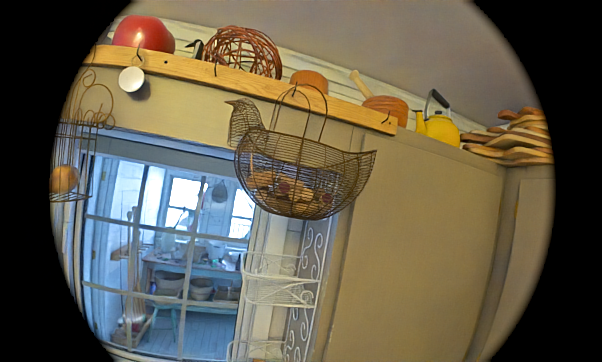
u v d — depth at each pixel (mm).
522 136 590
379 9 531
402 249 566
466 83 750
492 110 876
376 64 777
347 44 701
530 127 586
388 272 556
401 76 816
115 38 442
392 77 836
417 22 542
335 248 538
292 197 357
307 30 667
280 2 567
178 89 441
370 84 881
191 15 650
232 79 453
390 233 556
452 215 611
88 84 389
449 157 630
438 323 610
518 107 780
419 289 585
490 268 694
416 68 745
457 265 622
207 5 601
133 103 418
